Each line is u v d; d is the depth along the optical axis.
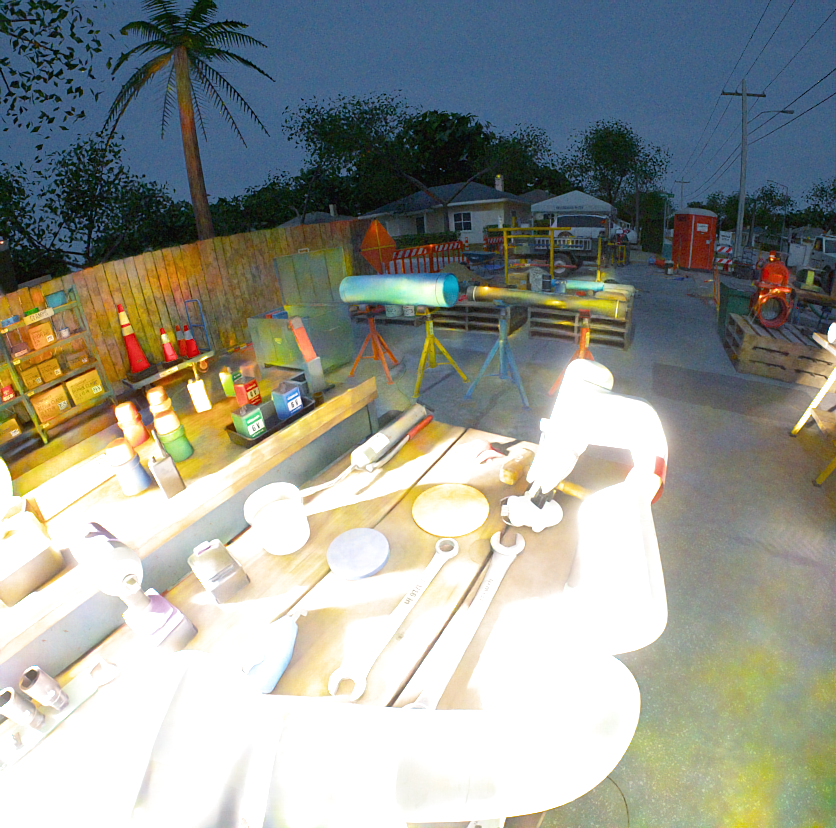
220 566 0.593
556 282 4.114
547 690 0.224
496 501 0.781
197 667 0.194
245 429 0.932
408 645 0.508
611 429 0.440
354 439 1.207
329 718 0.197
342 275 3.789
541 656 0.268
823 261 8.647
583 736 0.185
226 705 0.183
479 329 4.842
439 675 0.450
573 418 0.446
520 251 9.376
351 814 0.141
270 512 0.723
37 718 0.319
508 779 0.175
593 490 0.732
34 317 2.694
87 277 3.488
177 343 4.799
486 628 0.520
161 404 1.107
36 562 0.515
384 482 0.881
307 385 1.223
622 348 3.794
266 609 0.577
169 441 0.903
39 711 0.331
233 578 0.595
